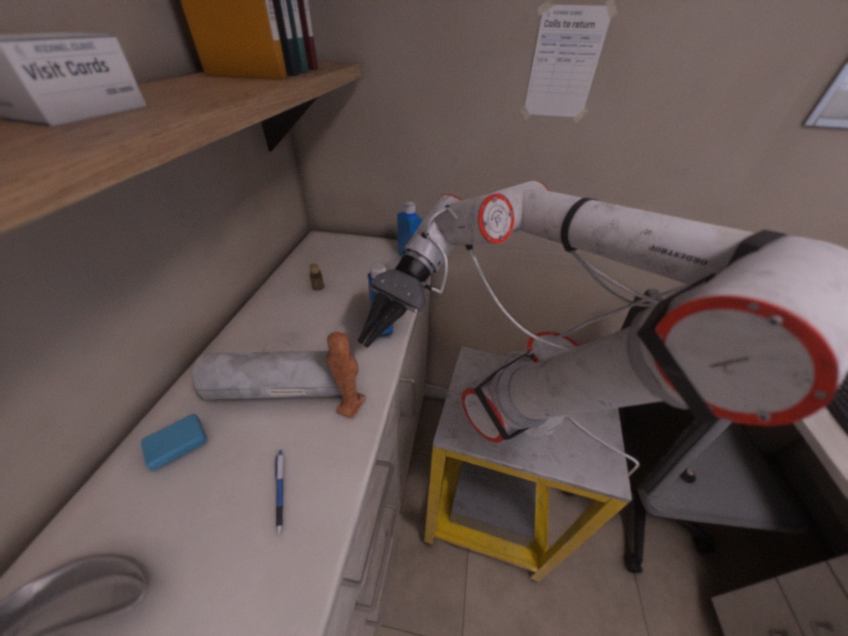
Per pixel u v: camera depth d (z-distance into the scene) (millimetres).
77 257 520
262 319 867
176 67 638
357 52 870
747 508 971
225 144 784
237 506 541
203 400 685
